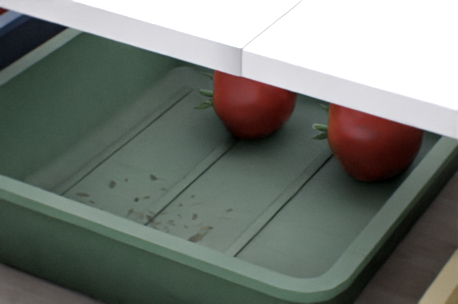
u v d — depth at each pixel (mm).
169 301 587
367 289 635
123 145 733
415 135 693
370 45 517
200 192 697
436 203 702
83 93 727
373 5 548
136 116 762
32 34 771
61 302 617
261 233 668
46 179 700
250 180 709
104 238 583
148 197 689
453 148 632
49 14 549
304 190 703
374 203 695
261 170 718
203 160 722
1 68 756
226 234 666
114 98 754
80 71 723
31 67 685
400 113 489
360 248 559
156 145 736
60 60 706
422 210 677
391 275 646
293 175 715
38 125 696
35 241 610
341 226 676
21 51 768
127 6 538
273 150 736
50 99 702
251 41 516
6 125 673
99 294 610
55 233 599
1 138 671
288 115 733
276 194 699
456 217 691
